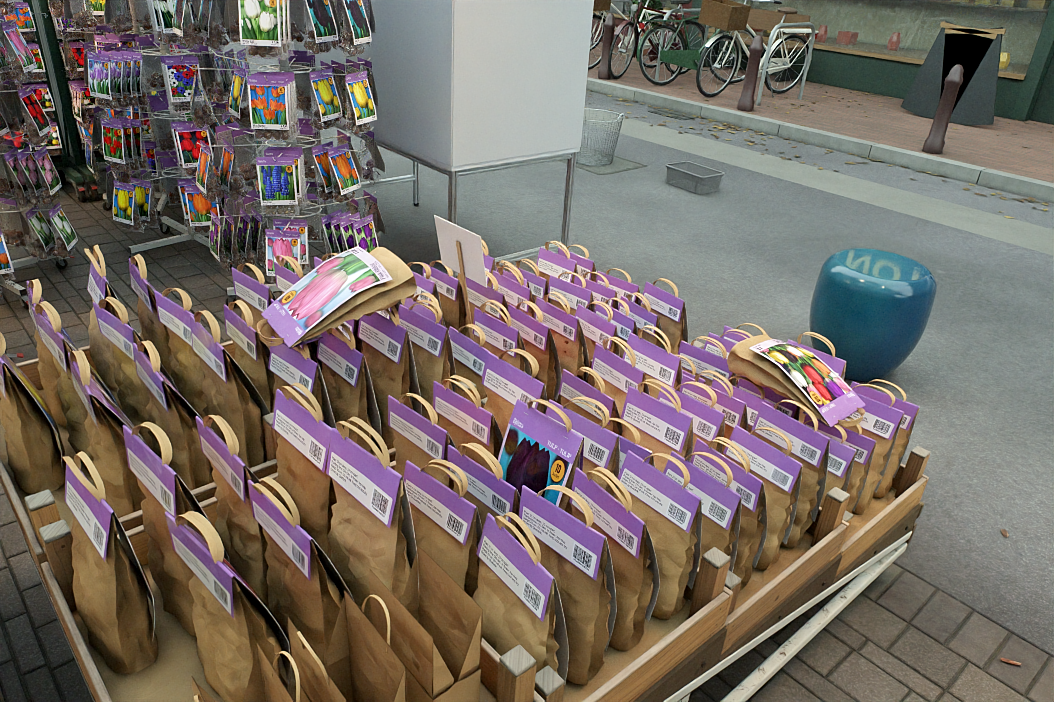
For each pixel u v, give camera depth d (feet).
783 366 6.317
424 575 3.920
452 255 7.309
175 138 12.446
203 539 3.770
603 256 15.260
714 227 17.234
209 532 3.385
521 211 17.450
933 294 10.594
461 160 11.498
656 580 4.645
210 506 4.889
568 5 11.614
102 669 4.071
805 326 12.934
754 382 6.516
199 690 3.079
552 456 4.920
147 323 6.265
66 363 5.082
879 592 7.615
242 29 9.423
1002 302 14.349
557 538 4.255
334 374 6.077
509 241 15.702
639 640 4.803
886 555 7.358
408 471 4.587
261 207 12.460
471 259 7.078
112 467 4.824
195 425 5.082
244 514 4.262
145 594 4.010
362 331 6.328
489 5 10.735
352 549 4.155
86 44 12.475
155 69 13.621
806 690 6.558
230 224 11.331
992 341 12.836
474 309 7.861
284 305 5.767
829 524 5.963
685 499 4.567
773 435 5.898
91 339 6.177
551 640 4.074
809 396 6.200
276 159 10.348
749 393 6.642
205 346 5.150
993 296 14.584
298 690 3.032
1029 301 14.467
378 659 3.478
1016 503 8.997
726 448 5.860
